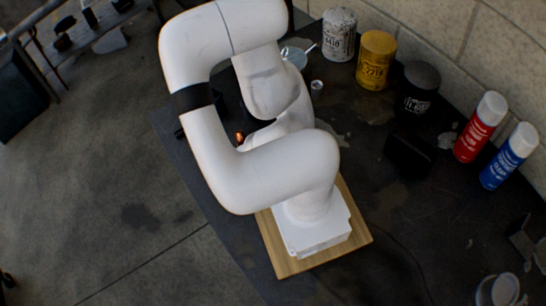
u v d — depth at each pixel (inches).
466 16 22.08
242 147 23.78
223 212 26.07
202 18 13.71
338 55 33.34
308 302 21.20
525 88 19.91
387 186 25.71
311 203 17.98
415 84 24.72
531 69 18.40
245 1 14.03
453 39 25.01
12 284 52.73
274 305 21.34
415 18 27.82
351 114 30.24
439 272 20.83
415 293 20.29
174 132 30.65
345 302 20.84
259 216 25.05
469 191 24.19
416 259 21.83
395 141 24.94
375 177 26.32
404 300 20.14
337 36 31.14
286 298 21.57
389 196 25.18
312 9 42.82
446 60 27.36
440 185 25.00
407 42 30.93
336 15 30.00
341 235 20.92
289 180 14.96
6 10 55.31
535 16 15.51
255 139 22.31
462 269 20.52
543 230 20.27
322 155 15.20
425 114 27.61
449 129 28.02
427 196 24.65
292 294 21.70
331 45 32.56
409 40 30.49
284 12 14.62
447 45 26.13
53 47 87.36
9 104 75.16
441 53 27.60
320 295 21.41
